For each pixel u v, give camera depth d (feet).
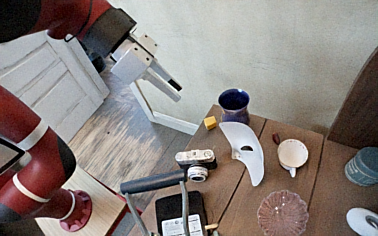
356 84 1.129
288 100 2.726
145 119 6.114
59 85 5.526
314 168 1.572
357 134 1.422
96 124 6.586
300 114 2.786
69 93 5.935
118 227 4.080
